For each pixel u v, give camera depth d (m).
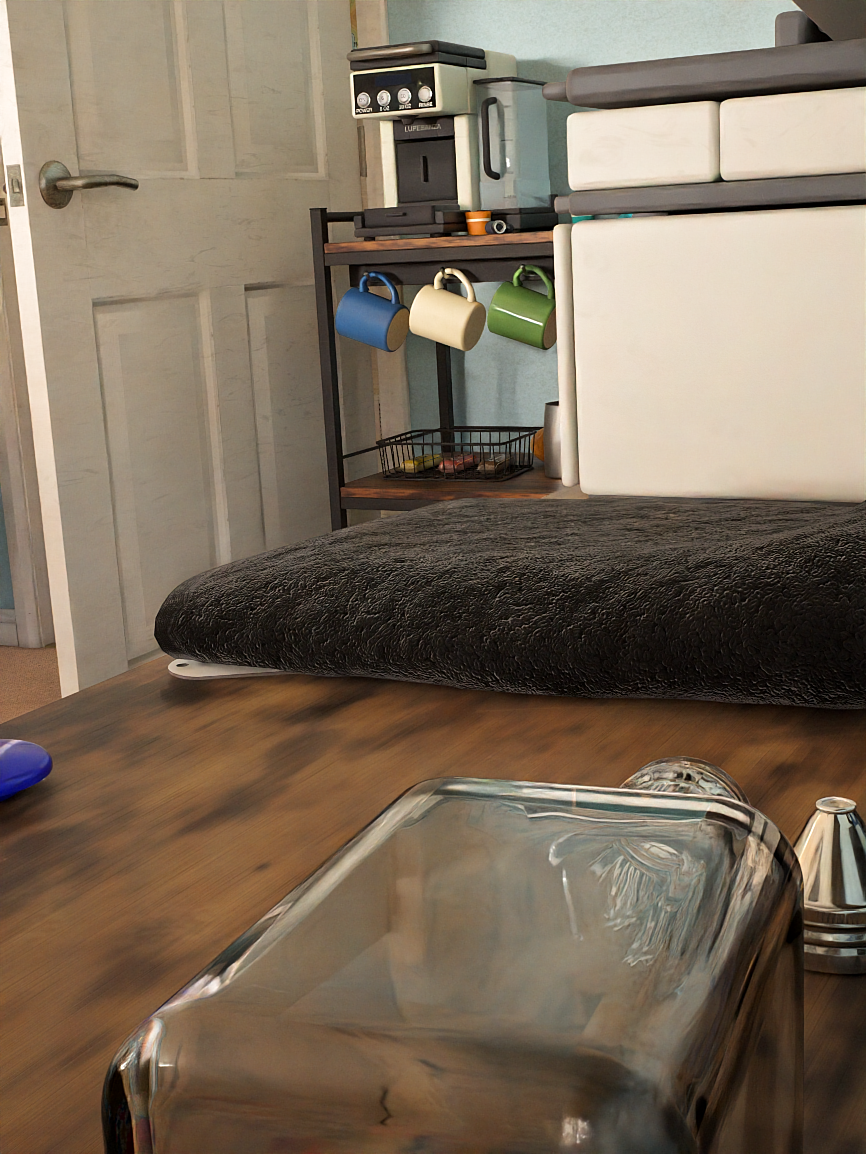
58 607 2.288
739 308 0.641
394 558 0.474
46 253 2.193
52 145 2.192
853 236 0.614
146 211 2.381
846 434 0.632
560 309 0.678
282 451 2.751
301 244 2.763
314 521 2.856
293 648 0.459
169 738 0.416
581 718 0.414
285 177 2.712
